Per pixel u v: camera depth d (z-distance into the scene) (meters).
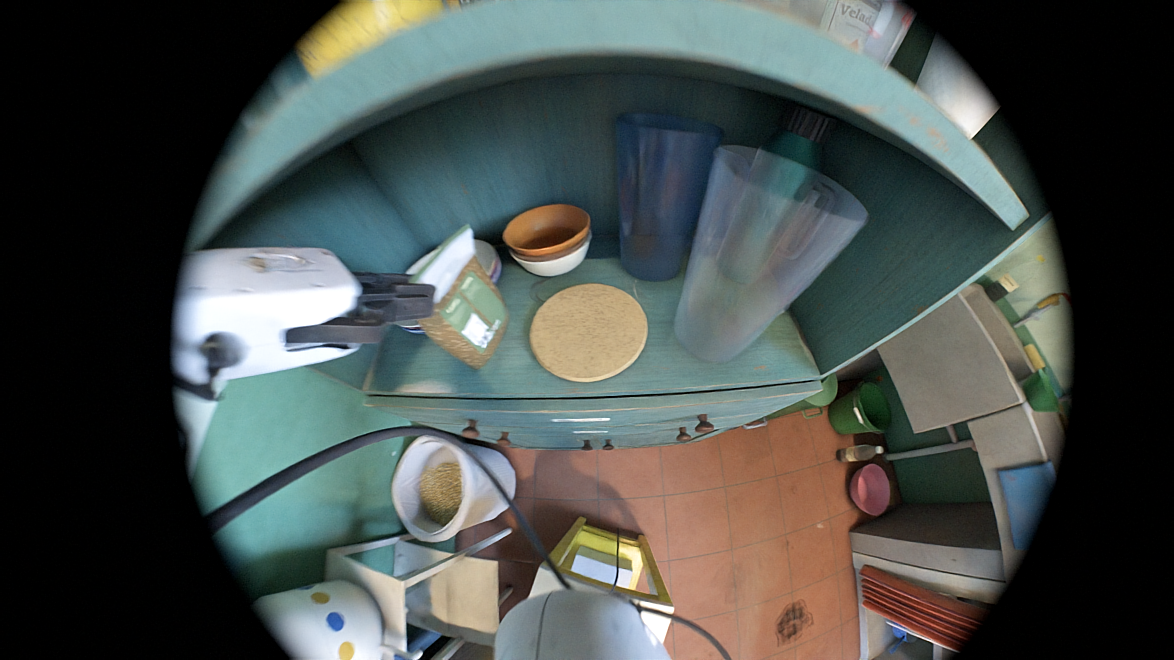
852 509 0.817
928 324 0.483
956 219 0.092
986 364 0.296
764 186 0.232
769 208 0.248
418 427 0.097
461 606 0.409
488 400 0.288
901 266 0.157
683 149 0.287
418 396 0.303
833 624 0.543
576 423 0.362
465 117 0.212
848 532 0.763
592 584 0.359
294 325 0.060
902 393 0.588
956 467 0.539
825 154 0.215
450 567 0.464
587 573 0.582
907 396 0.566
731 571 0.741
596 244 0.418
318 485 0.306
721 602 0.675
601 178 0.330
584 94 0.214
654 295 0.355
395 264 0.329
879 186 0.158
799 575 0.697
